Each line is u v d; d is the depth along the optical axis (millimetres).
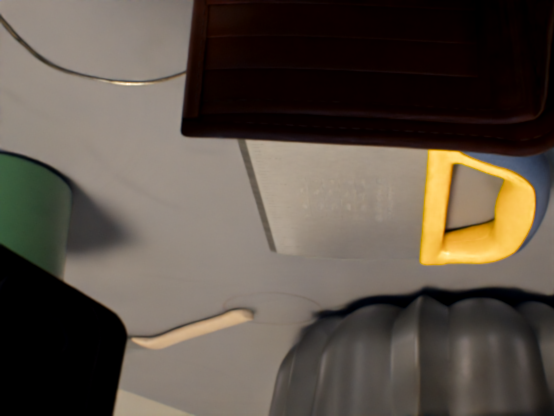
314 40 202
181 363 752
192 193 464
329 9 206
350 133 198
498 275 549
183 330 654
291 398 575
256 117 198
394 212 454
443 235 467
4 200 419
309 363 581
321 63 200
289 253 515
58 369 120
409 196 437
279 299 603
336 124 198
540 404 514
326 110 195
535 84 192
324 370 562
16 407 115
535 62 185
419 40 203
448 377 525
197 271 562
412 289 576
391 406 526
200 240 519
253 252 531
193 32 205
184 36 343
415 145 197
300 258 537
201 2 209
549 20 164
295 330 661
